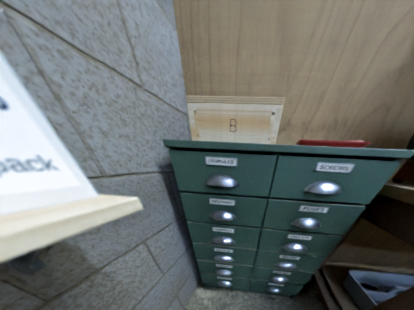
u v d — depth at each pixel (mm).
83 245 271
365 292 627
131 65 301
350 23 365
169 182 491
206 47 420
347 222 465
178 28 403
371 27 365
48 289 233
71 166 121
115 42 266
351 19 361
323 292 768
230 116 358
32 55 181
